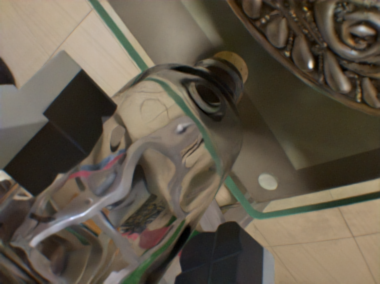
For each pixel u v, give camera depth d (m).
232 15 0.127
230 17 0.128
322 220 1.268
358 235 1.219
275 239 1.475
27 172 0.057
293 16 0.056
